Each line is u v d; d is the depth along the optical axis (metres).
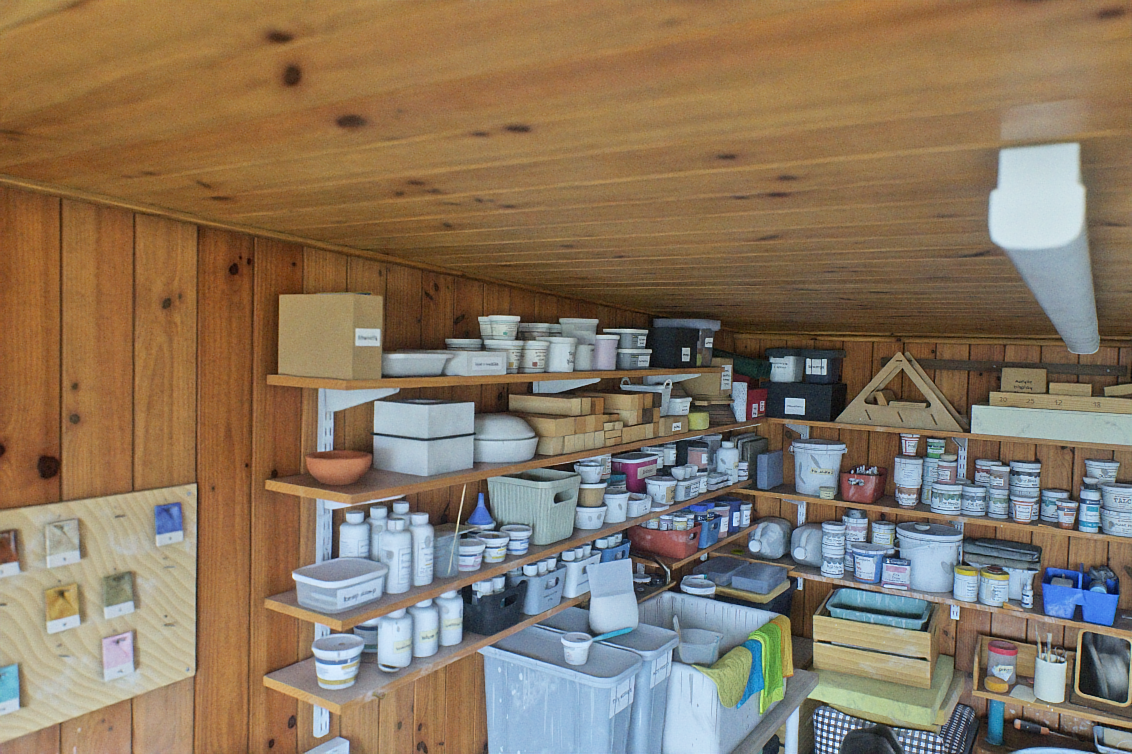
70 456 1.285
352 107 0.766
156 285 1.388
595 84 0.670
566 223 1.285
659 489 2.564
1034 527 2.698
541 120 0.774
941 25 0.529
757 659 2.316
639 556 2.576
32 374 1.234
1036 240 0.757
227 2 0.555
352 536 1.670
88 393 1.304
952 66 0.593
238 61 0.665
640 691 1.999
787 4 0.513
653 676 2.011
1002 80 0.614
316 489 1.487
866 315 2.512
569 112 0.745
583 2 0.526
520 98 0.715
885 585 2.947
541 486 1.997
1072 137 0.735
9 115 0.857
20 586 1.222
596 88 0.679
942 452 3.013
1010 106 0.667
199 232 1.451
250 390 1.550
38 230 1.232
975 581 2.808
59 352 1.265
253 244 1.544
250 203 1.267
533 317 2.296
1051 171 0.752
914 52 0.573
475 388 2.100
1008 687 2.722
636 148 0.848
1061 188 0.747
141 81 0.733
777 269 1.650
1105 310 2.033
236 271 1.513
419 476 1.646
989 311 2.205
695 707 2.130
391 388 1.578
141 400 1.376
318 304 1.503
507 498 2.058
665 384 2.492
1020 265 0.889
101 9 0.578
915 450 3.047
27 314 1.225
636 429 2.327
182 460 1.442
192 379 1.450
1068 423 2.642
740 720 2.250
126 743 1.381
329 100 0.750
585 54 0.613
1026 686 2.734
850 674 2.879
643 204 1.115
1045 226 0.753
